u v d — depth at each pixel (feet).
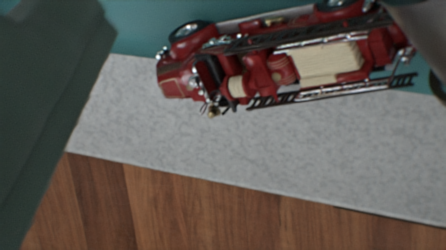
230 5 1.506
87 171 5.568
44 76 0.354
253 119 1.618
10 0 1.670
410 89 1.465
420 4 1.068
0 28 0.352
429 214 1.587
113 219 5.707
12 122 0.309
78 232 5.891
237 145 1.662
